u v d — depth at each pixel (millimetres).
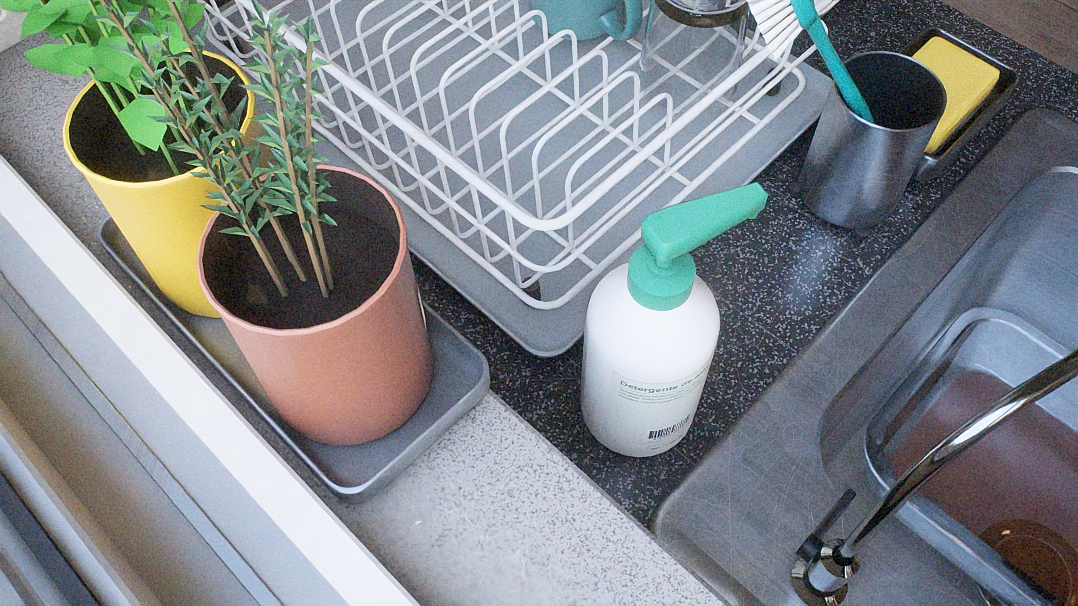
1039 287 803
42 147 485
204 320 425
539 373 614
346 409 359
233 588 334
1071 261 764
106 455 362
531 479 385
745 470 574
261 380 358
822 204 663
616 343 482
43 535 291
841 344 622
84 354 386
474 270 655
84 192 469
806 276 655
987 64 707
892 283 648
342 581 335
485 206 686
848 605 530
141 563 339
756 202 440
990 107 694
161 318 428
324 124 689
